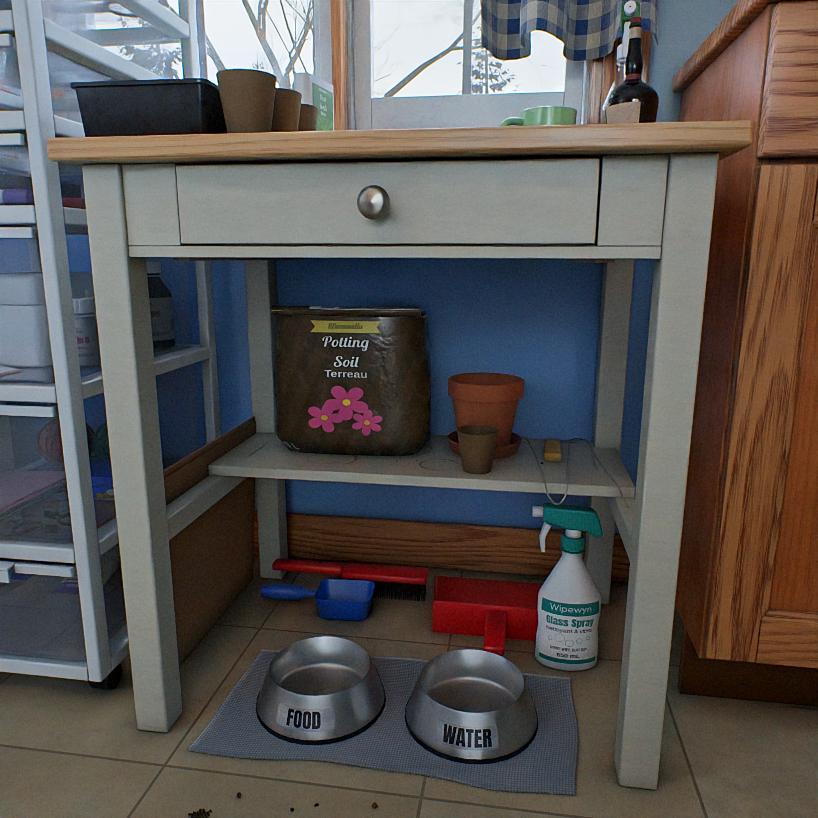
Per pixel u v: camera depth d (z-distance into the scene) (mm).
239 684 942
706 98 908
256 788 762
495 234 657
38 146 733
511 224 653
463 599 1180
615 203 638
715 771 790
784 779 778
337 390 1033
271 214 687
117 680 941
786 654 805
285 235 689
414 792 757
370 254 684
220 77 660
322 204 677
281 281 1237
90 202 712
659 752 749
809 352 737
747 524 778
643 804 742
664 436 672
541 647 987
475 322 1198
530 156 644
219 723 863
